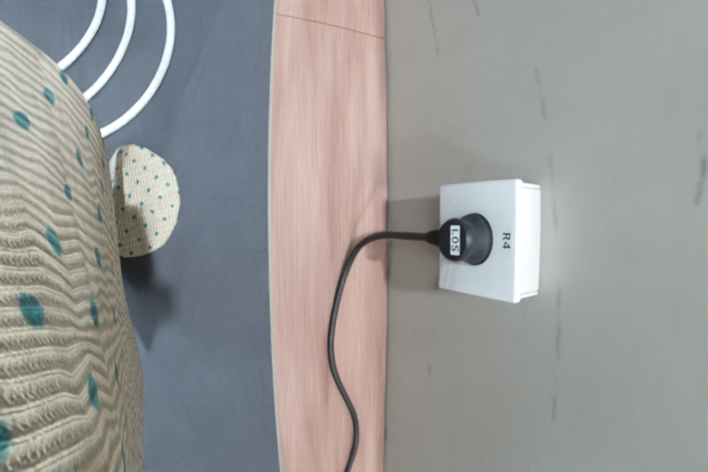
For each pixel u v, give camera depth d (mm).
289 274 399
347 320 436
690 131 173
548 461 265
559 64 252
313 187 407
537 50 268
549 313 275
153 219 323
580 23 229
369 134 438
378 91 442
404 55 419
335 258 425
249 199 373
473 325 347
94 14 278
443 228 293
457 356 365
